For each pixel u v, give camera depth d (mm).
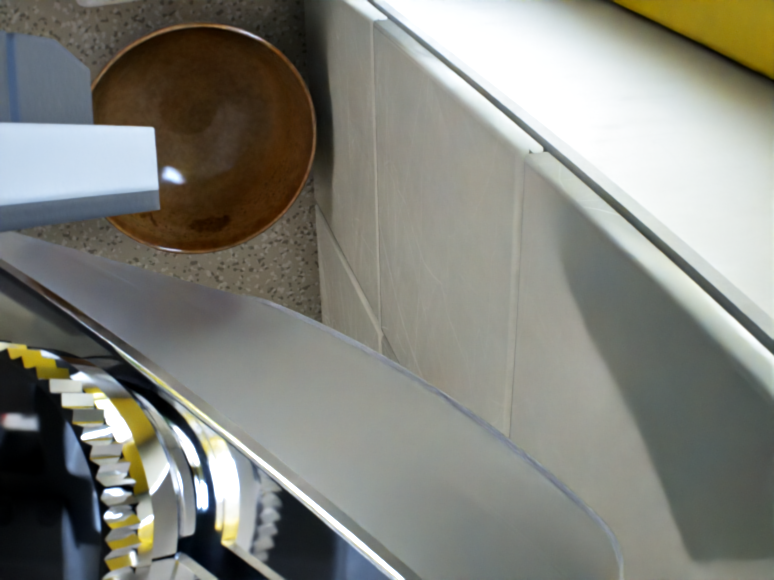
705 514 173
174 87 499
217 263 570
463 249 299
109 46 491
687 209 204
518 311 259
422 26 348
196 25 430
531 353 254
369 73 385
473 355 305
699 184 216
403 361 401
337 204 494
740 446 159
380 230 406
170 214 502
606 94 275
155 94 496
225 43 480
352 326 503
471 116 272
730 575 166
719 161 229
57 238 535
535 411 257
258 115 510
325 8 450
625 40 330
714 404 166
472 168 279
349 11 403
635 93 276
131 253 552
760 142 241
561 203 220
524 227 245
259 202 503
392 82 351
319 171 532
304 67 526
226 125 515
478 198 278
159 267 561
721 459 166
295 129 491
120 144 69
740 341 161
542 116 258
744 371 155
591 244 208
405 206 360
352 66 413
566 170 229
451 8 374
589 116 258
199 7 494
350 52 413
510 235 257
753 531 157
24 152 57
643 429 195
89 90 72
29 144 58
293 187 488
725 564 168
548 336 240
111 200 68
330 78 464
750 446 156
